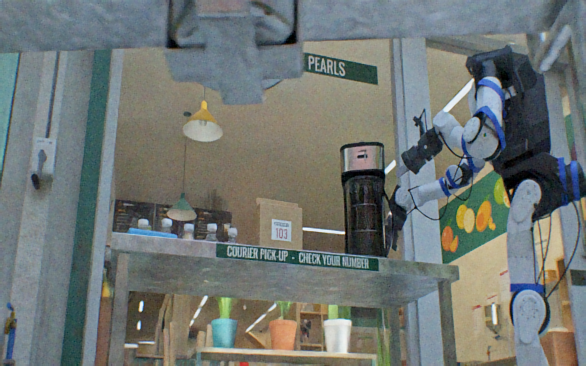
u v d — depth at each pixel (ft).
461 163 8.407
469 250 23.280
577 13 2.133
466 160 8.344
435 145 7.359
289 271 6.620
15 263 7.515
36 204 7.795
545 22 2.392
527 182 6.908
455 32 2.450
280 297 7.831
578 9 2.136
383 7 2.307
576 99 11.919
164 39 1.417
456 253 24.218
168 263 6.308
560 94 12.125
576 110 11.843
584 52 2.083
